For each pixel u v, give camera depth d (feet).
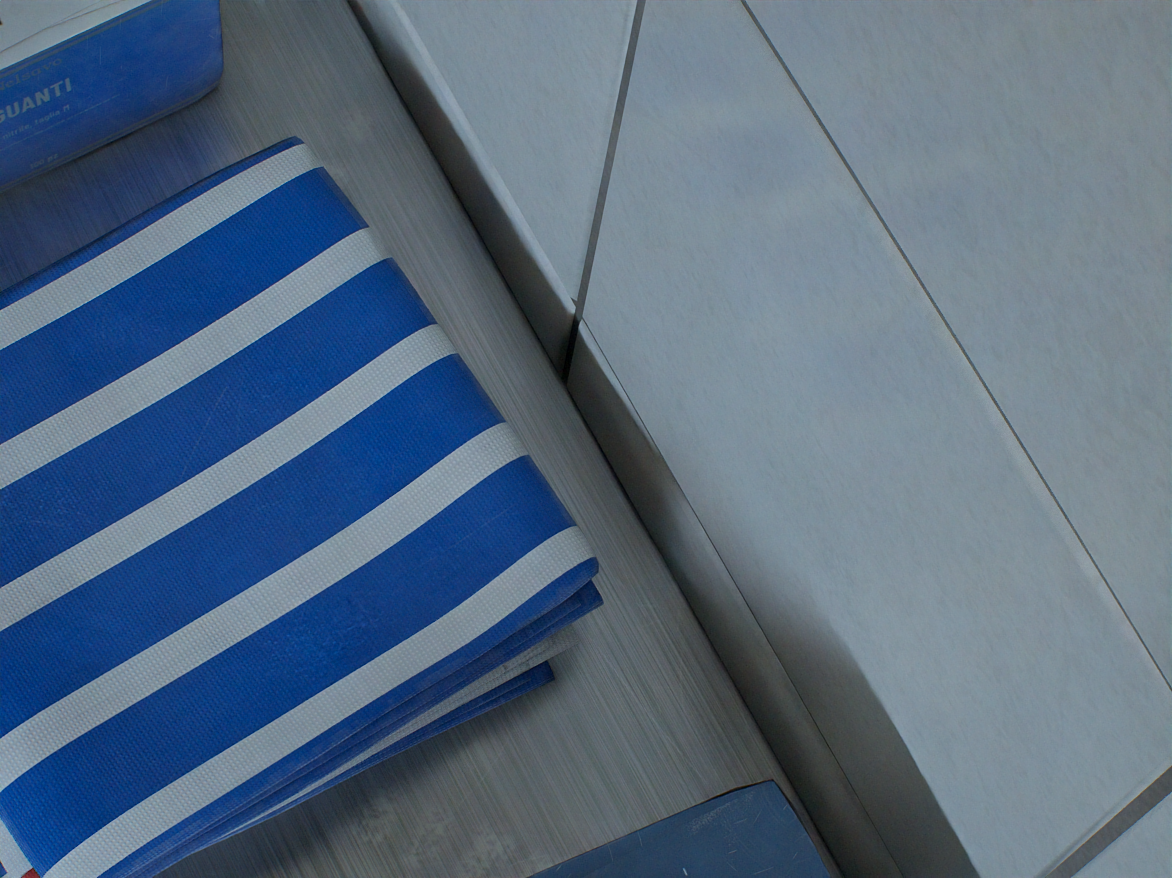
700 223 1.857
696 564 2.232
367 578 2.099
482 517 2.111
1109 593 1.491
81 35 2.195
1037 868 1.775
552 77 2.028
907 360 1.610
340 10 2.465
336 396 2.152
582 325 2.256
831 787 2.143
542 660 2.166
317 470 2.130
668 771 2.198
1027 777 1.720
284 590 2.091
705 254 1.875
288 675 2.060
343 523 2.115
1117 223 1.285
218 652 2.064
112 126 2.357
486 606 2.086
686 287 1.947
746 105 1.677
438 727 2.190
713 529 2.148
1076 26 1.239
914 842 2.005
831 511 1.859
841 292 1.663
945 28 1.370
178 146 2.390
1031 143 1.335
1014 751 1.722
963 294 1.494
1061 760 1.651
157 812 1.993
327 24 2.457
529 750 2.194
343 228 2.210
